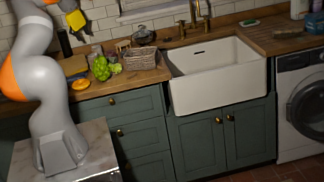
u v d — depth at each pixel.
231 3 2.446
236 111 2.138
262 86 2.046
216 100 2.027
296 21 2.322
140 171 2.194
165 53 2.343
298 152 2.411
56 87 1.279
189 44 2.530
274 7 2.508
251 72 1.990
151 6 2.476
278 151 2.371
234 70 1.963
